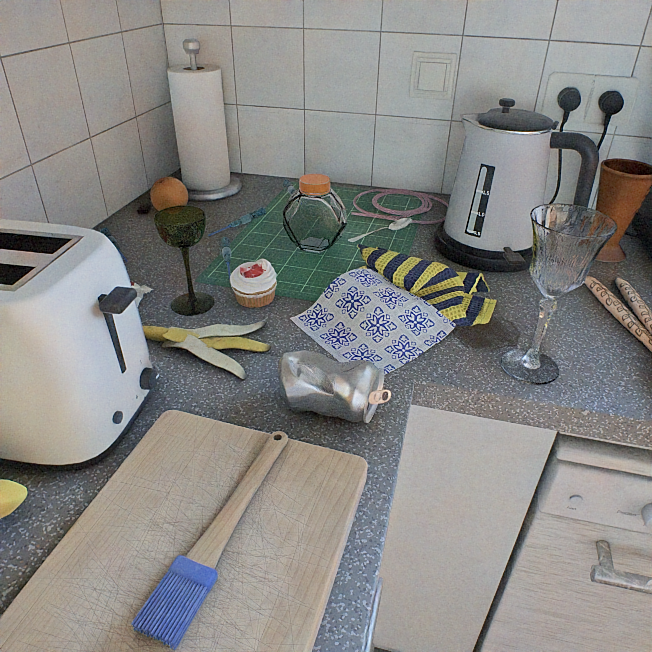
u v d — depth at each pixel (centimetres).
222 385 61.9
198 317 73.4
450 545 85.0
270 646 36.4
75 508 47.9
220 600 39.0
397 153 109.9
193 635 36.9
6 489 44.4
